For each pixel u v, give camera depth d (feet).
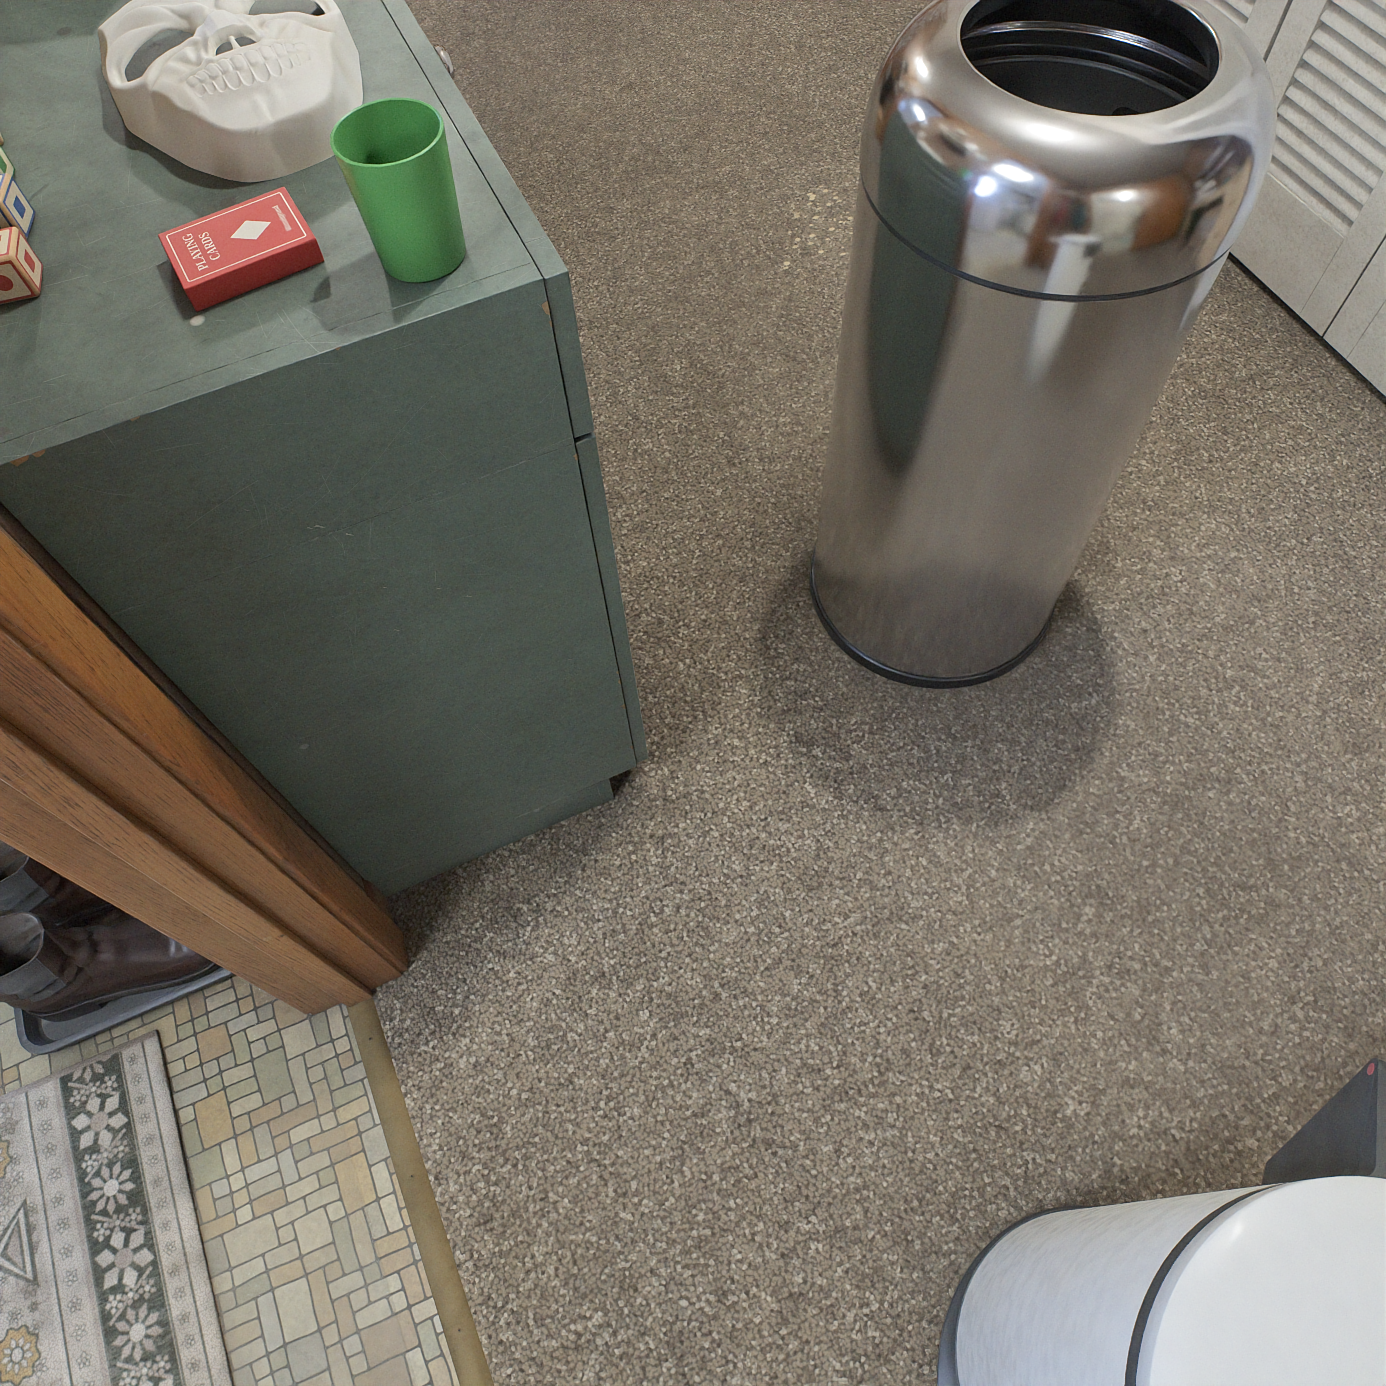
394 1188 3.927
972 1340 3.352
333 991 4.030
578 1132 3.999
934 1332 3.635
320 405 2.263
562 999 4.247
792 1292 3.713
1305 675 4.839
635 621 5.116
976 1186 3.857
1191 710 4.773
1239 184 2.734
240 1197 3.928
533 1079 4.100
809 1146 3.946
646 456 5.623
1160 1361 1.951
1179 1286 2.012
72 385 2.140
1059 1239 3.028
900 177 2.903
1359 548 5.174
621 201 6.669
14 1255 3.839
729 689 4.914
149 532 2.342
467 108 2.567
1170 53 3.249
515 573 3.041
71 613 2.166
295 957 3.615
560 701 3.759
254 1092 4.113
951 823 4.552
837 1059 4.095
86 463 2.126
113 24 2.548
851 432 3.892
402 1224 3.866
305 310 2.220
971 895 4.394
